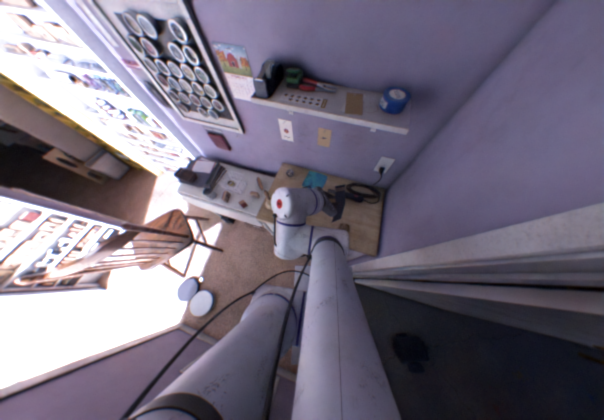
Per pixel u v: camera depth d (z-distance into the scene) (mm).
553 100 280
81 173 1890
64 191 2060
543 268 255
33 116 1498
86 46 690
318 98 547
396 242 697
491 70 433
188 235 1335
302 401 114
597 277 216
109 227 1581
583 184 219
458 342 1388
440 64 453
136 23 571
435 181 547
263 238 1788
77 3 613
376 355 145
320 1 420
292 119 776
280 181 1044
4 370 1222
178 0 491
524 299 336
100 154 1970
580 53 262
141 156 1905
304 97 550
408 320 1457
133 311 1494
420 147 696
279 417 896
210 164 1206
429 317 1467
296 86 561
